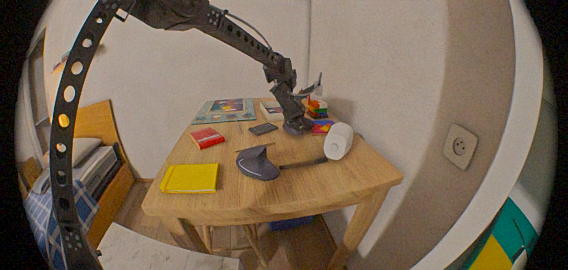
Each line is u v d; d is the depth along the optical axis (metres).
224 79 1.131
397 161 0.479
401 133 0.459
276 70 0.489
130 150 1.142
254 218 0.408
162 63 0.960
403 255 0.393
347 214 0.792
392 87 0.477
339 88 0.822
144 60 0.903
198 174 0.396
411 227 0.389
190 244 0.389
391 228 0.479
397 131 0.476
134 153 1.164
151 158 1.228
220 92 1.163
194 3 0.153
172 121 1.157
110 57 0.774
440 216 0.291
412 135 0.414
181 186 0.349
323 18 0.870
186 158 0.477
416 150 0.400
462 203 0.231
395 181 0.418
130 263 0.188
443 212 0.284
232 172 0.437
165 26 0.170
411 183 0.415
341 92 0.807
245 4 0.932
